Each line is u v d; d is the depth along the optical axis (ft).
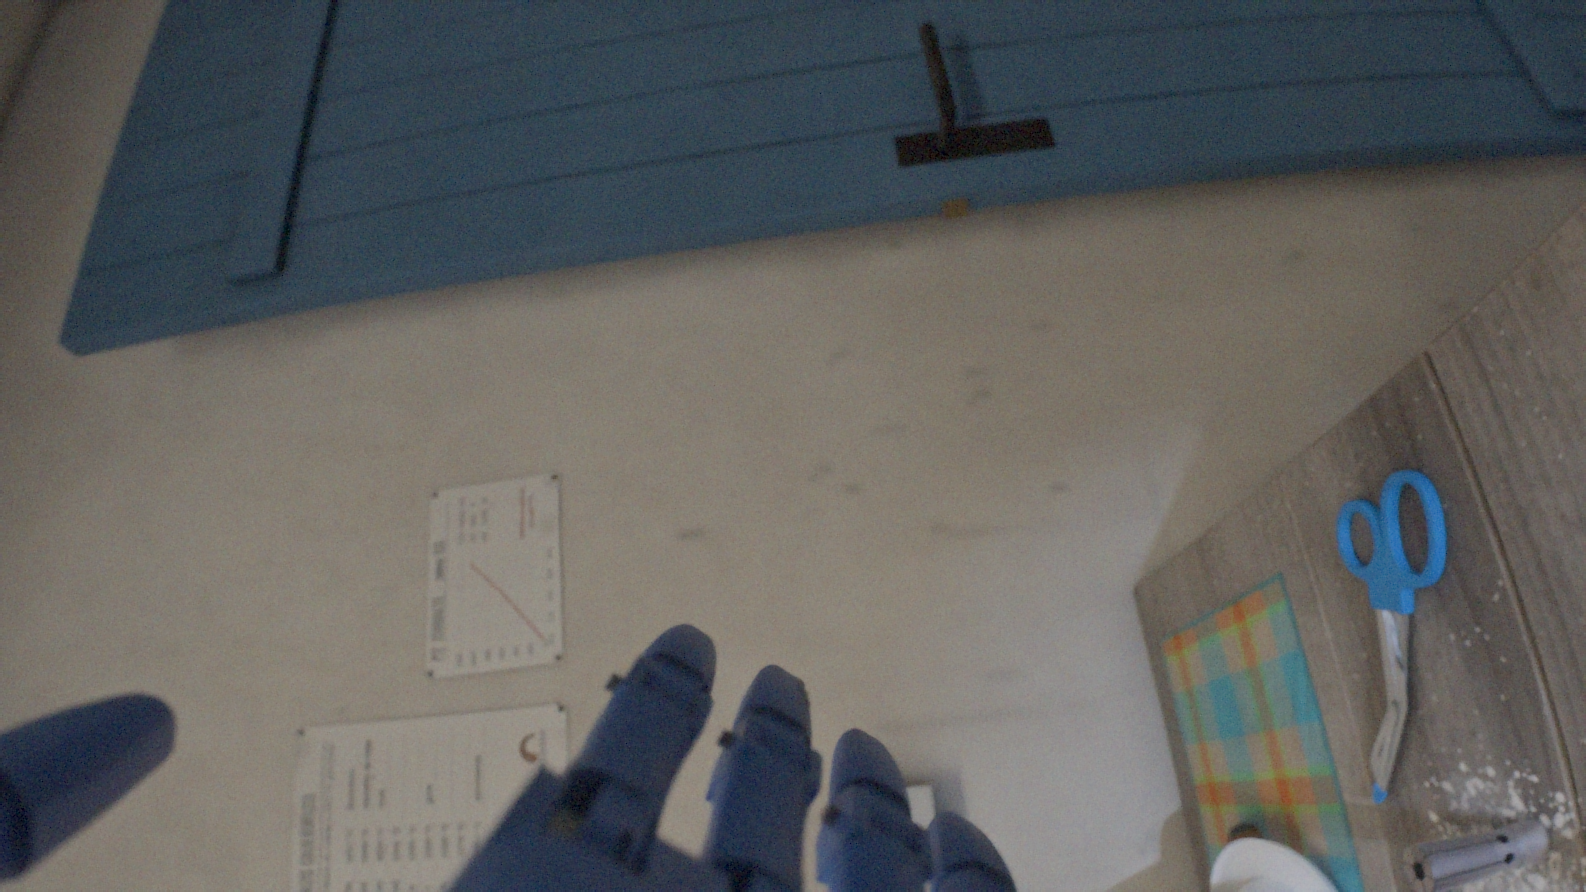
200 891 2.621
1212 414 2.893
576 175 2.912
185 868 2.653
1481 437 1.111
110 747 0.282
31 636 3.024
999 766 2.552
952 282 3.183
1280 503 1.714
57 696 2.922
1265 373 2.929
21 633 3.033
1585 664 0.945
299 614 2.950
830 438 2.999
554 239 2.808
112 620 3.014
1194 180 2.764
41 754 0.253
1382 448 1.350
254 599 2.988
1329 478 1.522
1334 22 2.862
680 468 3.013
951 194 2.732
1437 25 2.827
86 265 3.022
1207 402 2.911
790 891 0.313
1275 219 3.155
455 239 2.852
